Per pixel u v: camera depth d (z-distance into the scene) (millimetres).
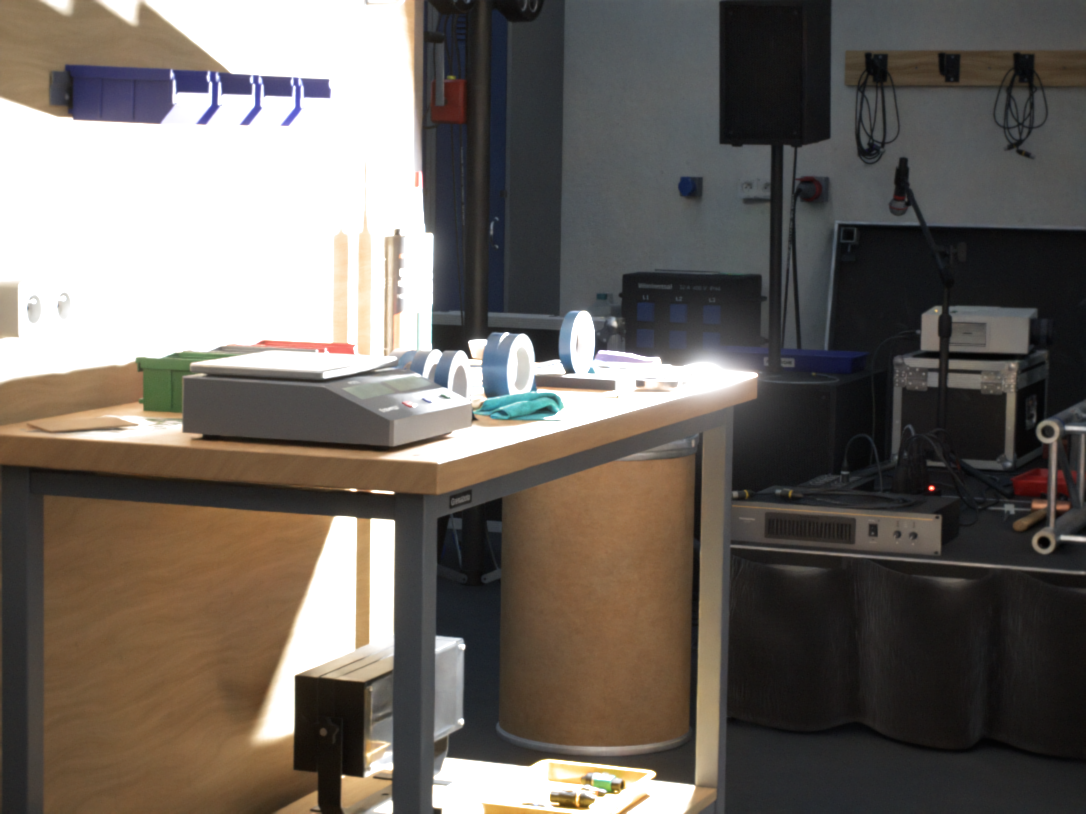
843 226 9189
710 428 4216
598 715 5475
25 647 3391
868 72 8958
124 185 3726
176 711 3947
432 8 9180
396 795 3215
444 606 7163
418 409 3291
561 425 3532
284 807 4179
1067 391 8855
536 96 9317
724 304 9018
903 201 7136
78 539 3661
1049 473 5738
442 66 6531
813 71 7228
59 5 3547
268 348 3807
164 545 3885
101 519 3715
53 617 3613
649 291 9113
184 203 3887
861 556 5634
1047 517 5749
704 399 4064
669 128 9426
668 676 5533
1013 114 8973
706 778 4346
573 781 4344
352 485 3165
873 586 5591
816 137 7290
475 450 3243
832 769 5402
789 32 7174
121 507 3764
